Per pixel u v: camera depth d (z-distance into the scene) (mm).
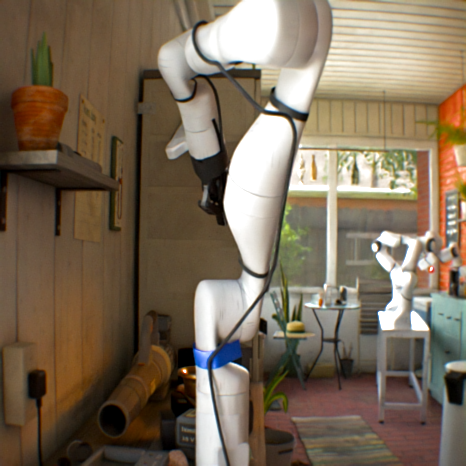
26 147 797
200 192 1804
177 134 1047
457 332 4132
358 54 4513
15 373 825
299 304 5686
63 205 1126
